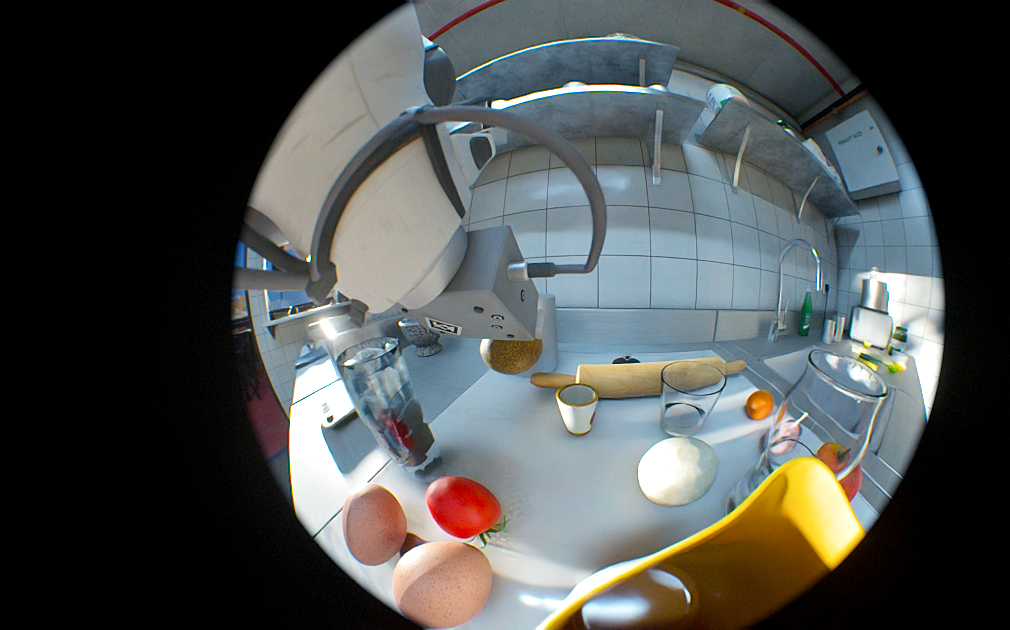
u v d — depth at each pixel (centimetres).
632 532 6.8
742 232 45.5
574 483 13.2
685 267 50.3
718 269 49.1
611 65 21.7
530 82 28.7
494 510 6.3
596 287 53.8
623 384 26.7
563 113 31.2
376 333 29.1
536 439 19.4
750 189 41.2
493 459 14.8
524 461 15.6
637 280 52.4
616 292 53.6
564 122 35.5
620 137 43.6
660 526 6.9
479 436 18.0
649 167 45.3
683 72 26.4
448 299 8.2
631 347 51.3
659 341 52.6
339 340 14.1
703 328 50.6
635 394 27.2
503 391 29.6
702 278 50.3
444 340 52.3
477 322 11.5
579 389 23.1
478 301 8.6
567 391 22.6
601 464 15.8
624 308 54.3
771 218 41.8
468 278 8.1
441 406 21.6
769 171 35.1
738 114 17.1
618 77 28.2
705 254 48.8
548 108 28.2
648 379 26.8
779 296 40.1
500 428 20.4
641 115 30.6
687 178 44.5
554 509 9.7
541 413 24.8
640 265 51.6
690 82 28.9
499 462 14.6
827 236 33.0
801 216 37.1
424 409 19.4
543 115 31.1
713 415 20.8
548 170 48.2
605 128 38.9
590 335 54.1
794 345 35.7
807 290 38.4
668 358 42.8
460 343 51.0
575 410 18.8
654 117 30.2
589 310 52.8
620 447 18.3
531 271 9.9
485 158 8.0
